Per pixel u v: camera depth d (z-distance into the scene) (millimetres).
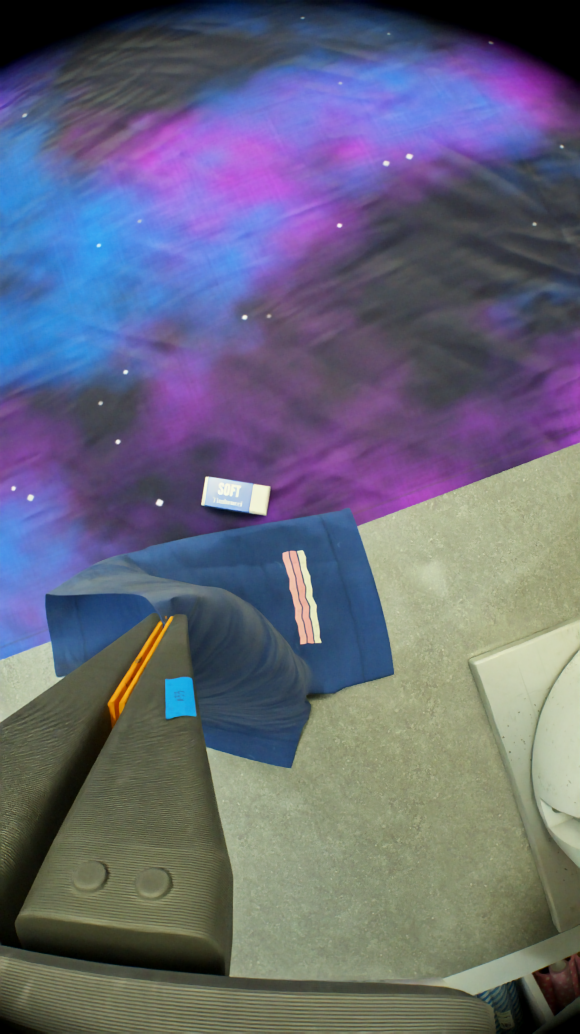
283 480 330
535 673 307
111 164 342
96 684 102
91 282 341
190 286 336
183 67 342
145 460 336
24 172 347
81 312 341
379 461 327
